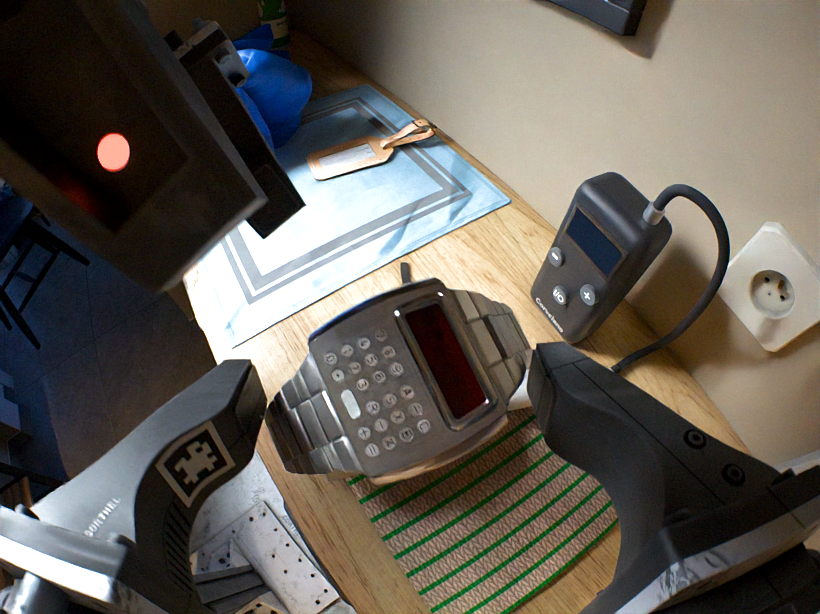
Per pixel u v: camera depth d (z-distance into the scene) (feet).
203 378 0.314
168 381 3.965
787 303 0.708
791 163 0.568
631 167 0.975
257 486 2.132
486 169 1.525
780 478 0.164
